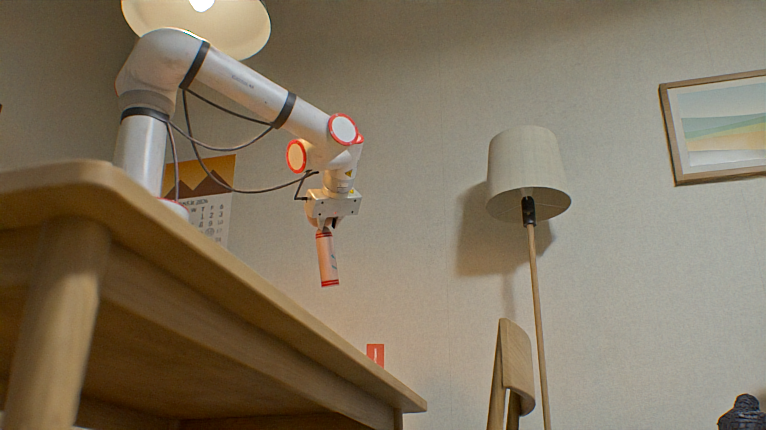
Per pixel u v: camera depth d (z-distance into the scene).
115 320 1.035
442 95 2.520
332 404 1.349
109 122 2.801
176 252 0.786
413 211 2.363
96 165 0.642
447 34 2.624
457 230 2.294
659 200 2.161
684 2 2.419
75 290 0.664
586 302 2.093
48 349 0.632
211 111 2.767
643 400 1.945
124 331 1.092
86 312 0.671
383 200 2.409
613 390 1.976
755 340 1.934
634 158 2.237
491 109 2.445
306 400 1.675
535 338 2.089
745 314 1.967
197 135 2.736
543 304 2.124
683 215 2.124
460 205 2.327
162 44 1.389
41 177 0.643
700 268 2.048
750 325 1.952
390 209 2.388
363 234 2.376
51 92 2.494
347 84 2.649
